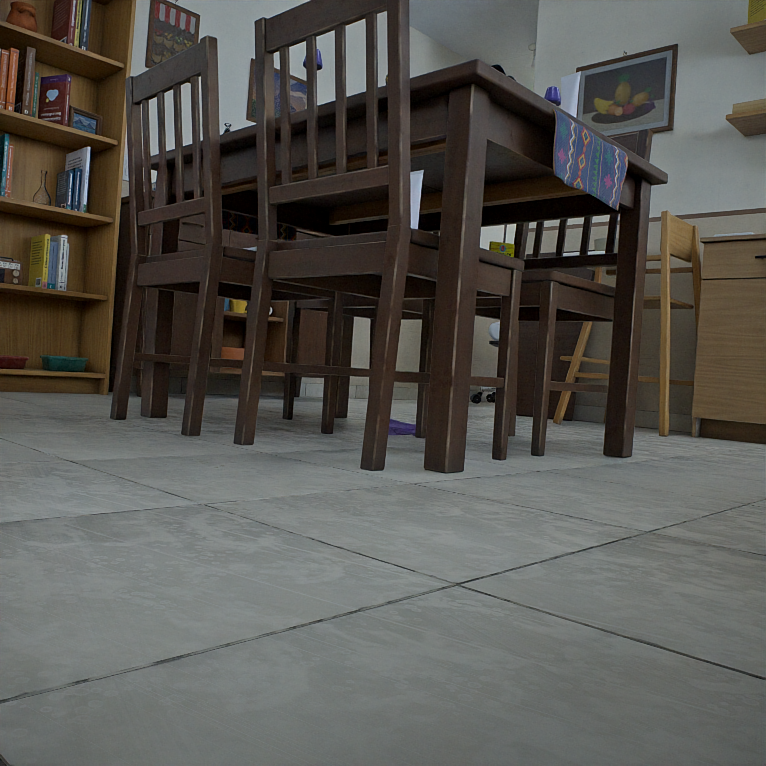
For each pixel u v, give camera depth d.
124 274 3.149
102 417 2.014
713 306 2.883
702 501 1.226
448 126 1.379
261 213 1.604
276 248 1.617
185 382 3.615
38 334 3.075
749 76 3.127
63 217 2.980
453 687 0.429
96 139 2.960
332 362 1.981
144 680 0.408
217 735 0.354
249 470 1.231
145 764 0.323
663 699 0.430
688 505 1.173
